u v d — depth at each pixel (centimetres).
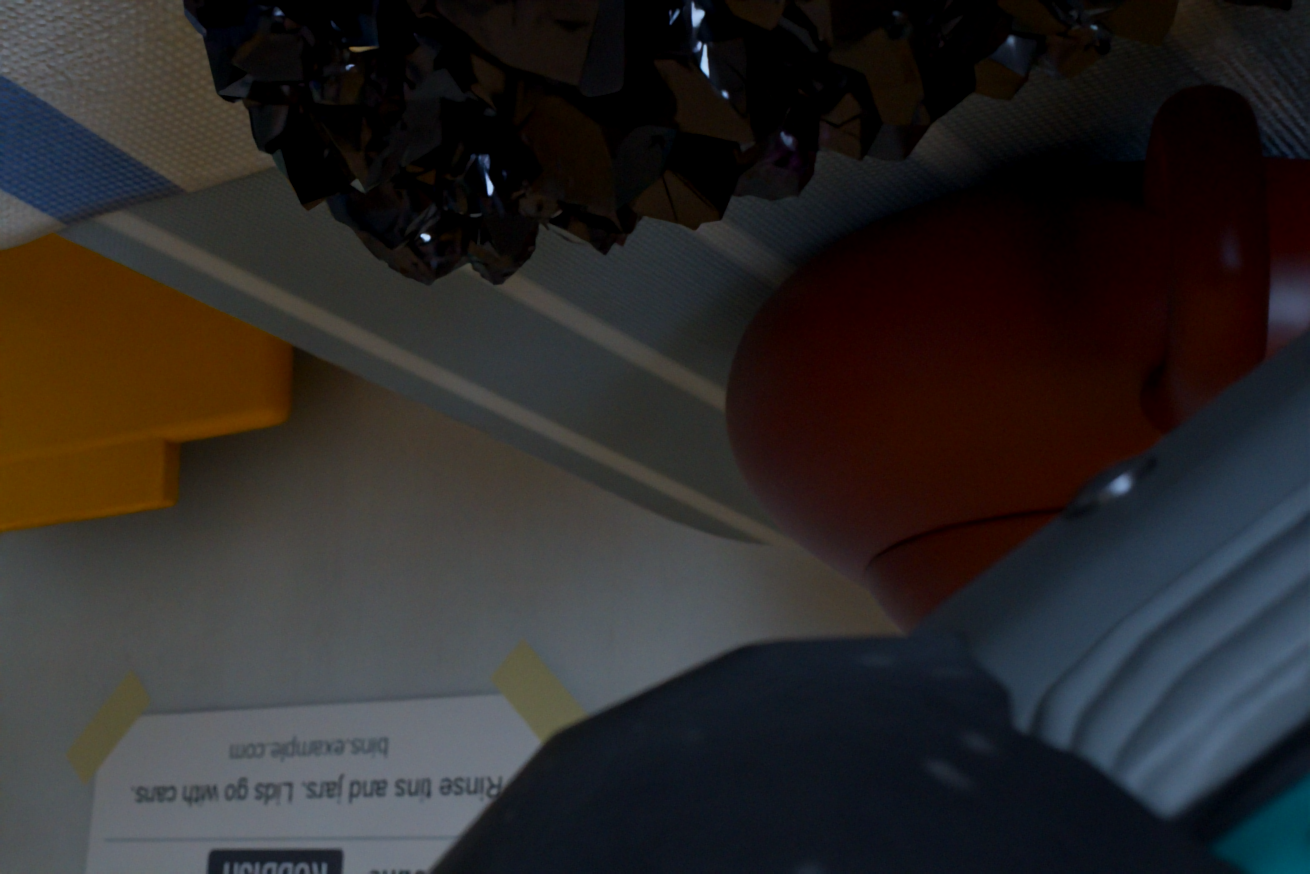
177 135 26.0
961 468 24.7
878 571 27.1
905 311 24.5
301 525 79.8
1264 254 19.8
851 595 64.2
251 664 79.4
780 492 27.6
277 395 76.9
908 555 26.2
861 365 25.0
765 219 27.4
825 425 25.7
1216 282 19.8
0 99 25.7
